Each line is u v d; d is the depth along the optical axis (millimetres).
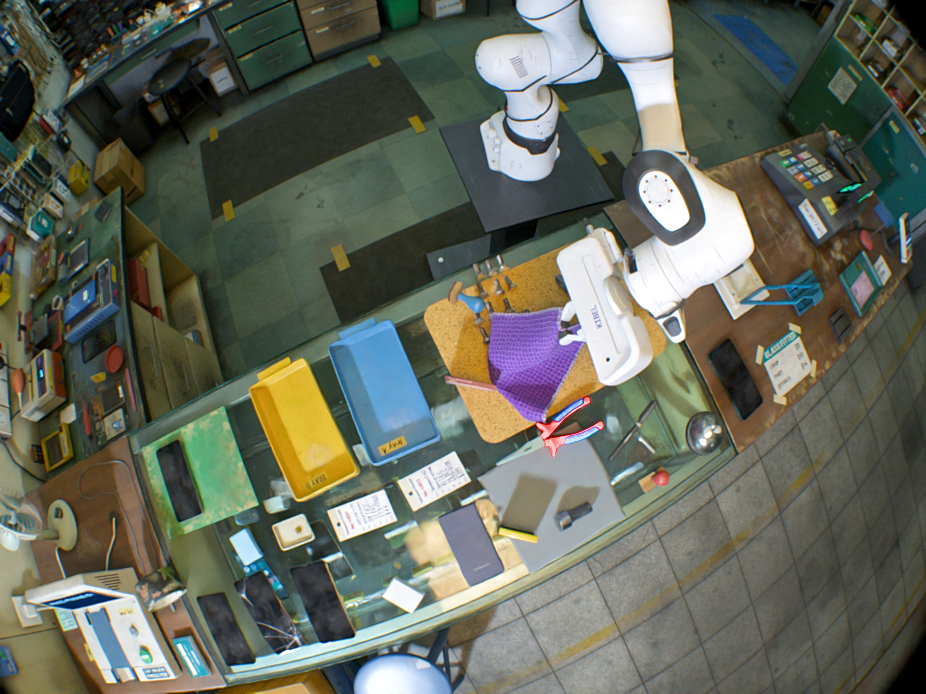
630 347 548
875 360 1696
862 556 1388
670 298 517
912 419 1569
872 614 1256
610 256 598
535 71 731
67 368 1025
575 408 782
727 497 1577
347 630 689
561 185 1052
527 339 725
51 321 1051
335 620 694
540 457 778
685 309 848
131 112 2064
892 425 1578
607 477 763
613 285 587
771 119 2186
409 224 1961
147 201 2098
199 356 1557
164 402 1155
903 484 1465
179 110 2285
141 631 640
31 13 993
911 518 1389
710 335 831
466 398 811
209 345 1761
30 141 1179
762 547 1493
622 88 2204
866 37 1201
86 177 1609
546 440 765
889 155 1385
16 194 1074
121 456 792
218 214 2027
